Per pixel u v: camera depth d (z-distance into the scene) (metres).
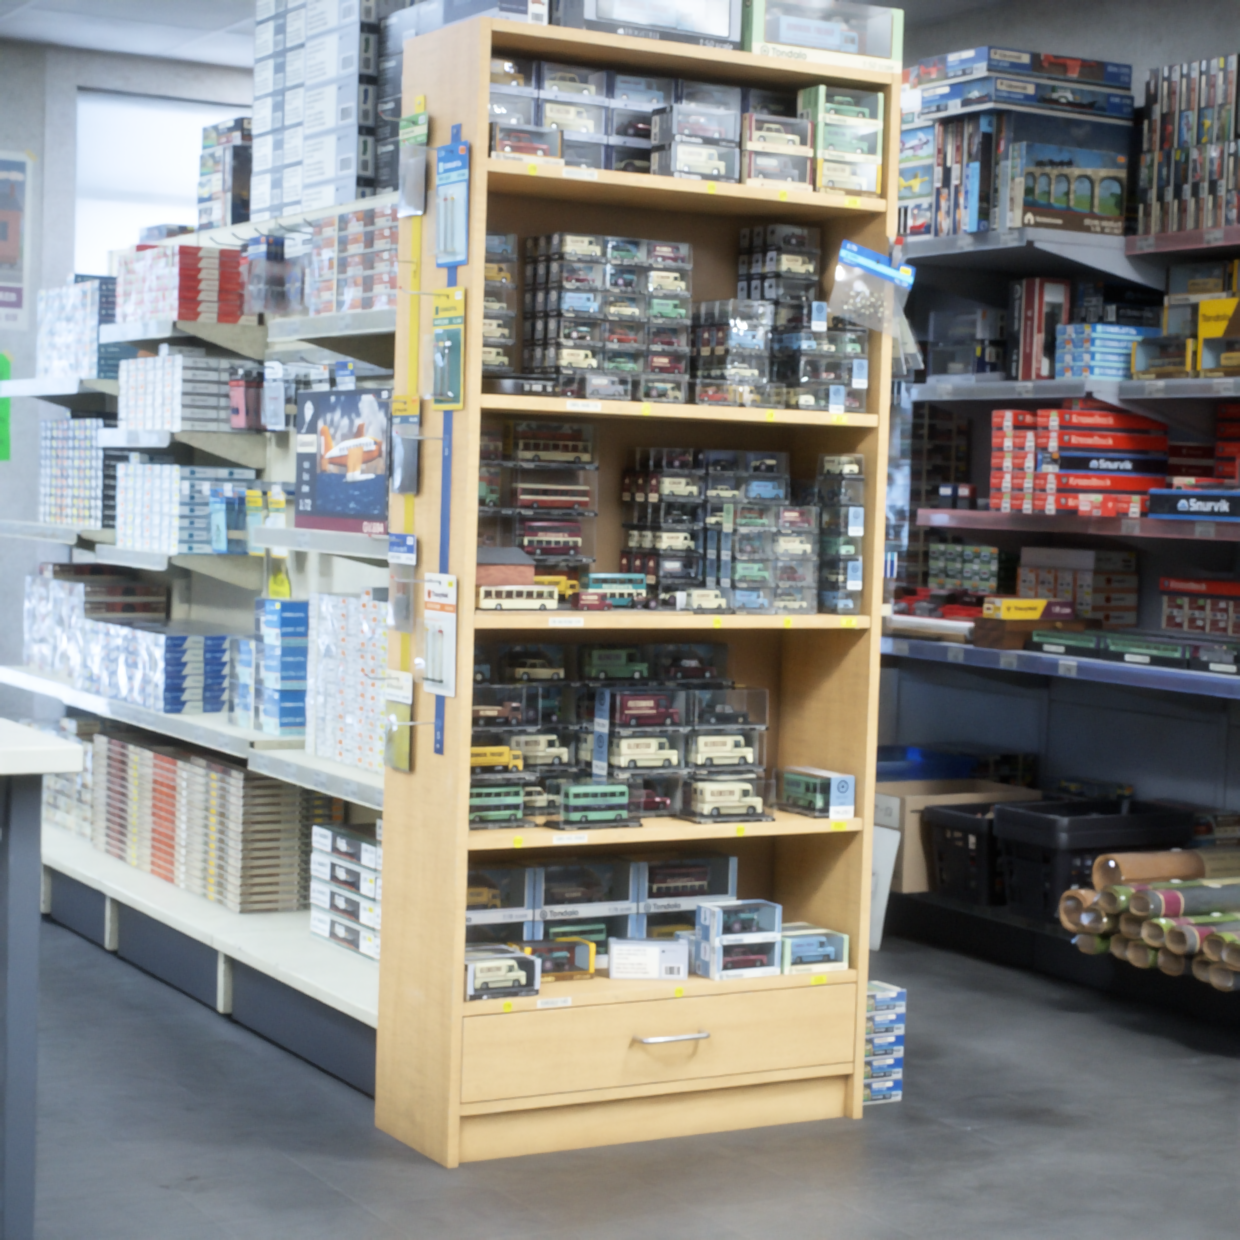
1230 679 5.136
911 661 7.046
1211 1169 4.059
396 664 4.081
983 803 5.977
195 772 5.320
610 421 4.290
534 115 4.003
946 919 5.997
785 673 4.489
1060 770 6.484
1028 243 5.653
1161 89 5.631
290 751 4.904
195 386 5.555
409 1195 3.763
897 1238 3.626
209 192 6.380
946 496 6.238
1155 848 5.628
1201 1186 3.955
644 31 3.985
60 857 5.773
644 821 4.157
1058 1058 4.830
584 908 4.222
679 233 4.334
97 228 8.034
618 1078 4.066
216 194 6.335
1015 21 6.687
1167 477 5.907
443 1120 3.929
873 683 4.268
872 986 4.464
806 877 4.432
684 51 3.999
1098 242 5.673
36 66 7.865
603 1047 4.048
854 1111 4.308
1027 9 6.643
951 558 6.623
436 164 3.948
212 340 5.535
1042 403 6.457
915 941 6.048
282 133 5.862
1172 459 5.912
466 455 3.856
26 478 7.937
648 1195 3.805
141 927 5.363
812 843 4.415
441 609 3.920
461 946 3.903
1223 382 5.432
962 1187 3.905
